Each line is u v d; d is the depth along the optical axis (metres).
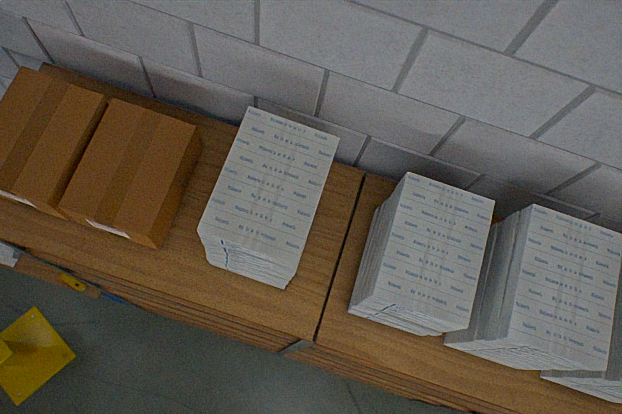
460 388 1.372
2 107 1.286
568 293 1.084
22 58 1.593
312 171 1.098
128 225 1.237
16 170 1.244
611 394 1.301
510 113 1.083
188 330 3.589
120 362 3.482
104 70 1.494
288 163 1.097
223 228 1.041
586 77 0.916
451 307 1.102
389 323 1.354
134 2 1.143
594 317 1.075
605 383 1.186
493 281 1.200
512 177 1.333
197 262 1.388
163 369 3.499
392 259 1.118
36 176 1.246
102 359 3.474
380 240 1.224
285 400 3.529
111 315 3.561
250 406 3.494
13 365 3.212
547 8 0.811
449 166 1.382
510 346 1.105
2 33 1.476
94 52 1.409
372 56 1.046
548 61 0.908
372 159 1.486
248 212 1.056
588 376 1.196
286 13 1.006
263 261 1.097
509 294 1.098
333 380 3.602
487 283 1.231
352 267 1.432
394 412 3.587
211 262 1.358
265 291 1.386
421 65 1.026
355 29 0.986
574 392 1.402
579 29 0.821
